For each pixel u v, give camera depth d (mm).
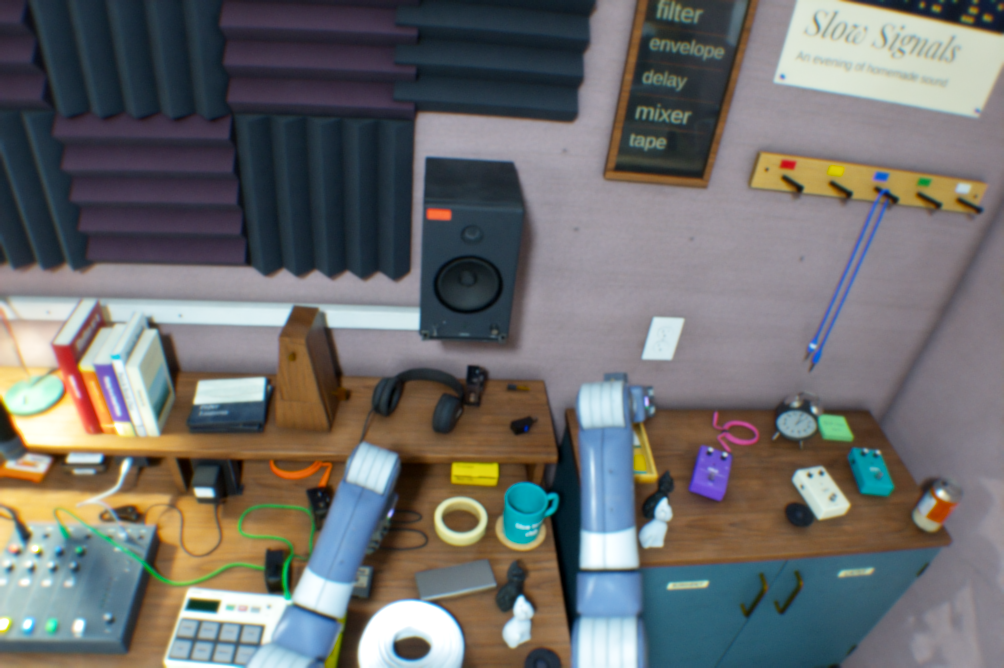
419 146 1152
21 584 1043
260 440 1260
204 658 1010
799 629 1547
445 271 1049
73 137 1019
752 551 1299
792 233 1345
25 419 1211
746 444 1540
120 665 1015
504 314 1111
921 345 1591
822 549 1319
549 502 1761
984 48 1122
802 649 1627
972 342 1432
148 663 1027
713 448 1518
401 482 1411
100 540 1140
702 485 1381
